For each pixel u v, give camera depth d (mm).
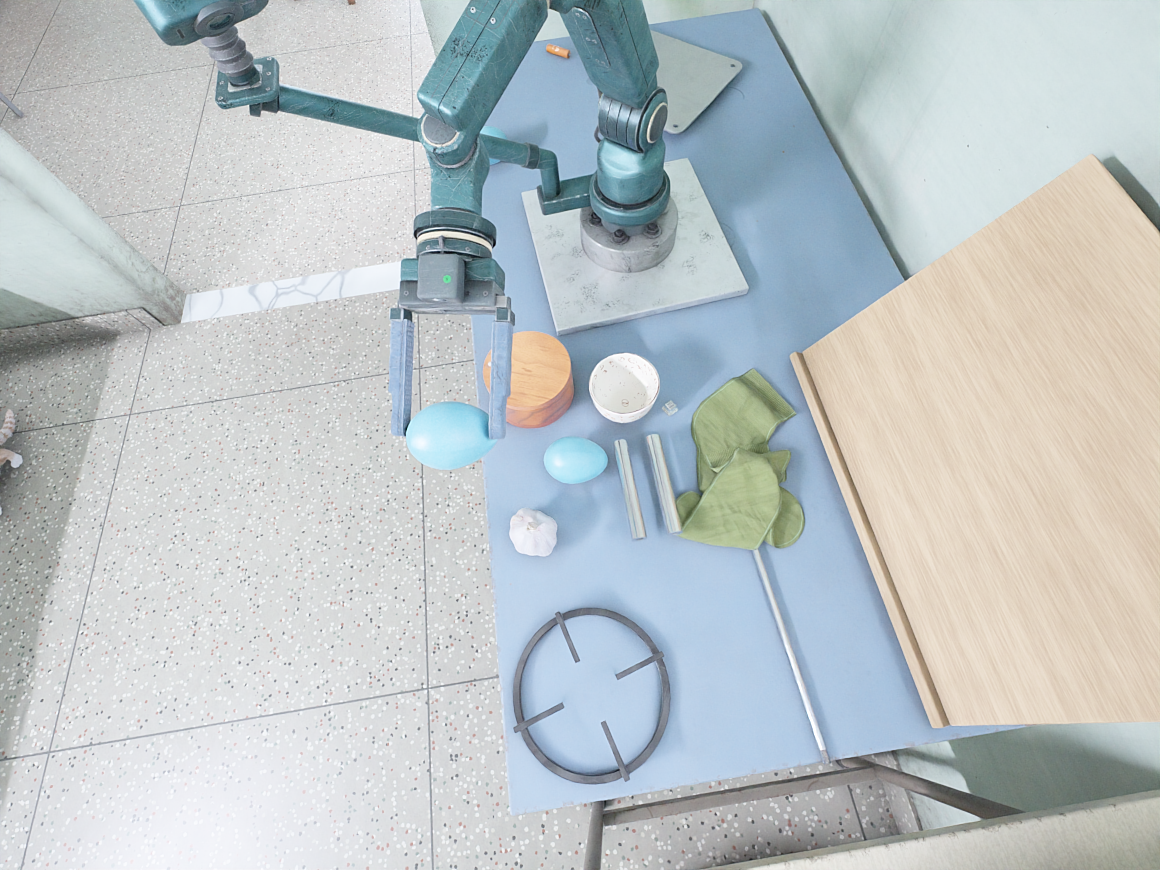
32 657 1357
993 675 510
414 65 2344
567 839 1136
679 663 591
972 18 635
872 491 628
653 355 764
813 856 507
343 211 1981
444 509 1465
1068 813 509
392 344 456
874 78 824
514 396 672
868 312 653
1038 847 499
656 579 631
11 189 1301
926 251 774
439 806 1173
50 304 1641
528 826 1149
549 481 691
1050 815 510
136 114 2303
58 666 1344
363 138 2152
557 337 786
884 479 617
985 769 827
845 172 897
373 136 2154
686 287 792
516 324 800
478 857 1131
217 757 1238
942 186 724
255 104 532
